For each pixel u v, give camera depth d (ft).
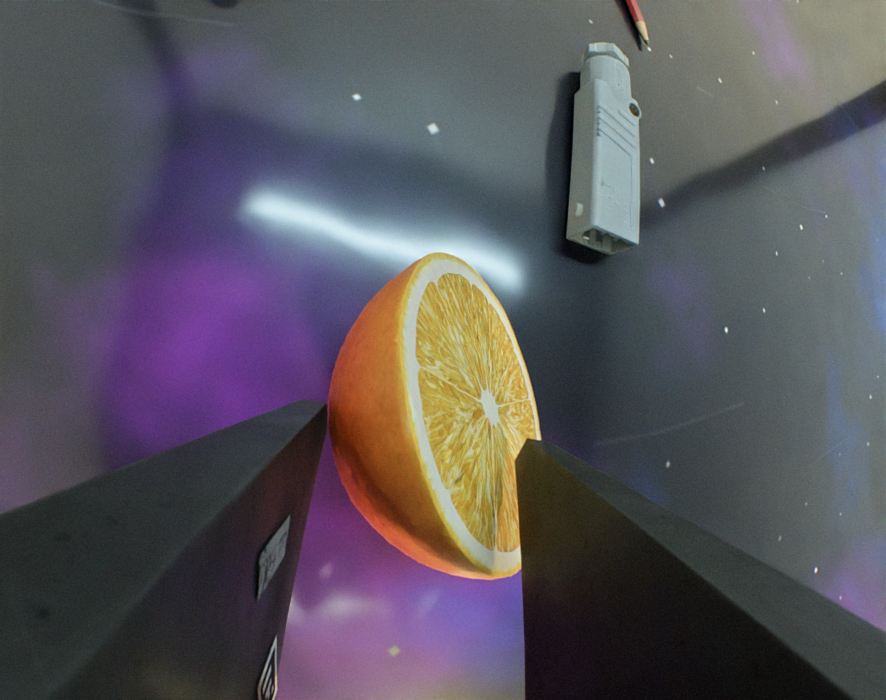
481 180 0.534
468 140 0.532
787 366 0.738
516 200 0.547
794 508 0.743
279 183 0.462
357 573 0.465
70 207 0.381
